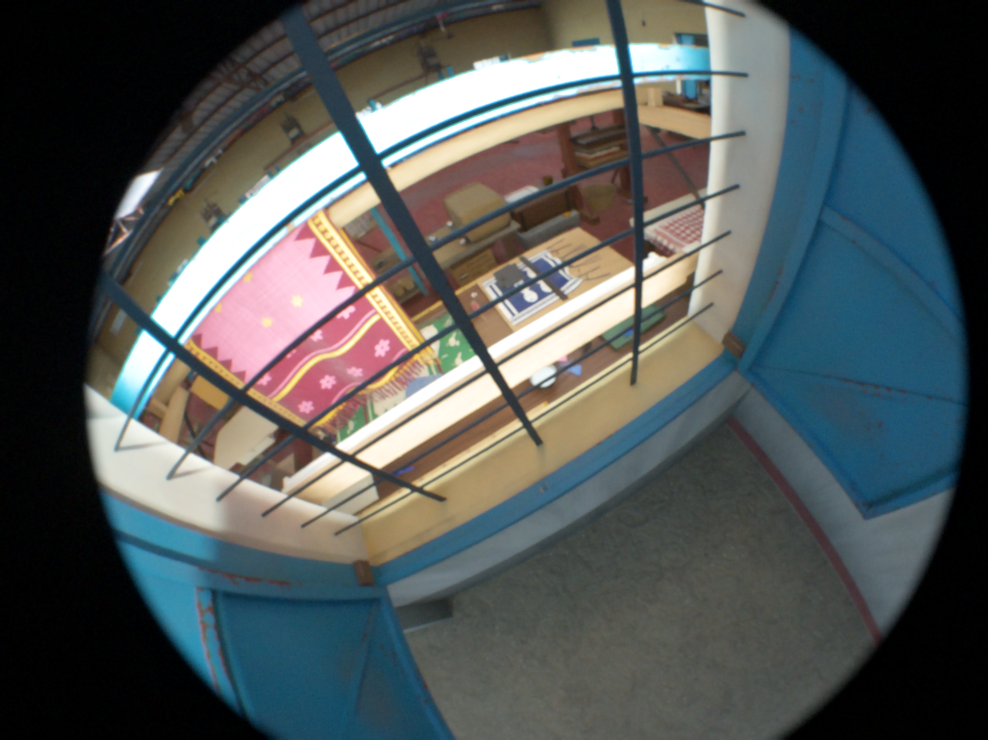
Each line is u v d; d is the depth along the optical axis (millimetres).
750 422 1340
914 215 141
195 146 2628
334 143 237
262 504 482
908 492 268
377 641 490
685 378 781
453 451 1023
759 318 575
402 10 2880
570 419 808
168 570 168
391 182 233
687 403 714
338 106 157
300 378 696
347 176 211
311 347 662
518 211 2540
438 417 682
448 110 271
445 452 1028
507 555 1046
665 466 1344
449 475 807
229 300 452
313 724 199
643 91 543
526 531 845
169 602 144
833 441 483
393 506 794
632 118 277
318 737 182
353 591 522
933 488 198
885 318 267
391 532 753
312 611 399
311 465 690
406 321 818
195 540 258
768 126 301
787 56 168
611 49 263
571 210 2794
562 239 1457
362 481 1036
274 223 260
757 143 346
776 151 323
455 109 273
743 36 197
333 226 495
